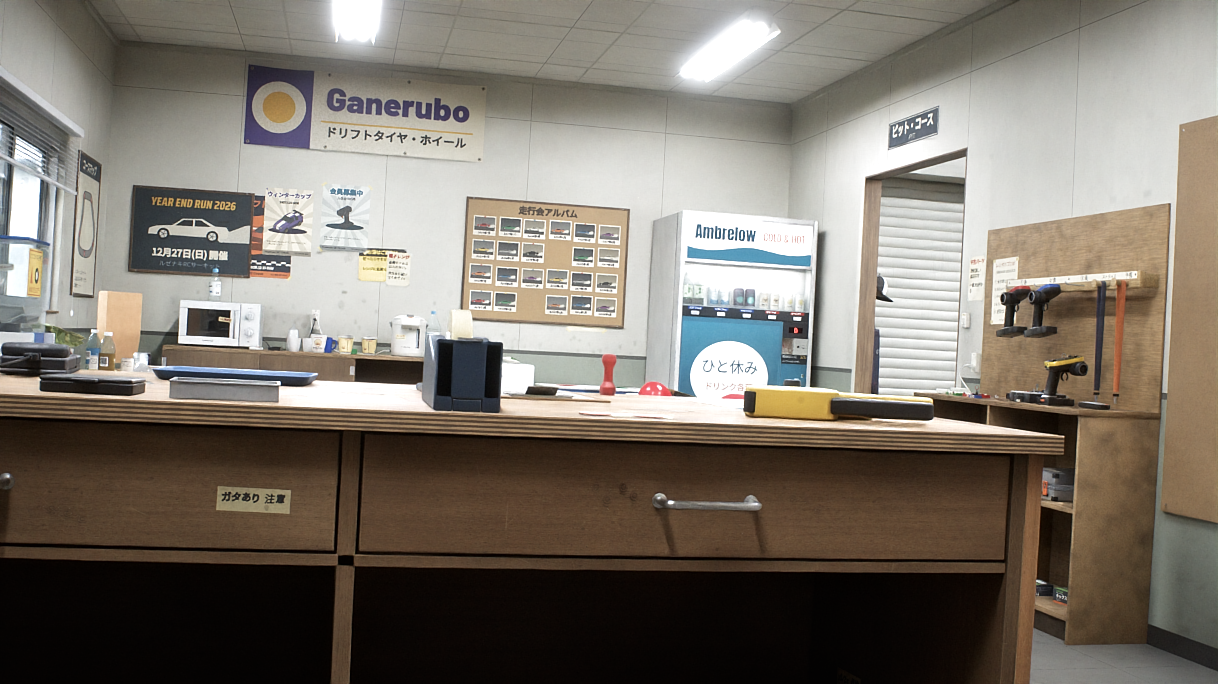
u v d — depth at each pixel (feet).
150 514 3.779
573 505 4.069
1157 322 14.412
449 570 5.786
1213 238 13.479
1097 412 14.121
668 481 4.138
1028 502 4.426
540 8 20.356
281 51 24.463
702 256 24.193
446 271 25.528
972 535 4.386
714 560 4.184
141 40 23.955
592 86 26.075
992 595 4.501
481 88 25.617
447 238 25.526
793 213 26.785
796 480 4.238
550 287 25.970
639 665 5.991
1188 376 13.781
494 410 4.019
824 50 22.132
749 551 4.203
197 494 3.809
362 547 3.921
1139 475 14.268
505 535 4.021
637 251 26.406
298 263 24.877
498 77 25.640
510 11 20.639
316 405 3.902
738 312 24.366
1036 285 16.511
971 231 19.042
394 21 21.679
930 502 4.348
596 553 4.087
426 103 25.353
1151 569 14.332
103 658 5.451
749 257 24.404
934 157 20.373
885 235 27.479
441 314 25.514
